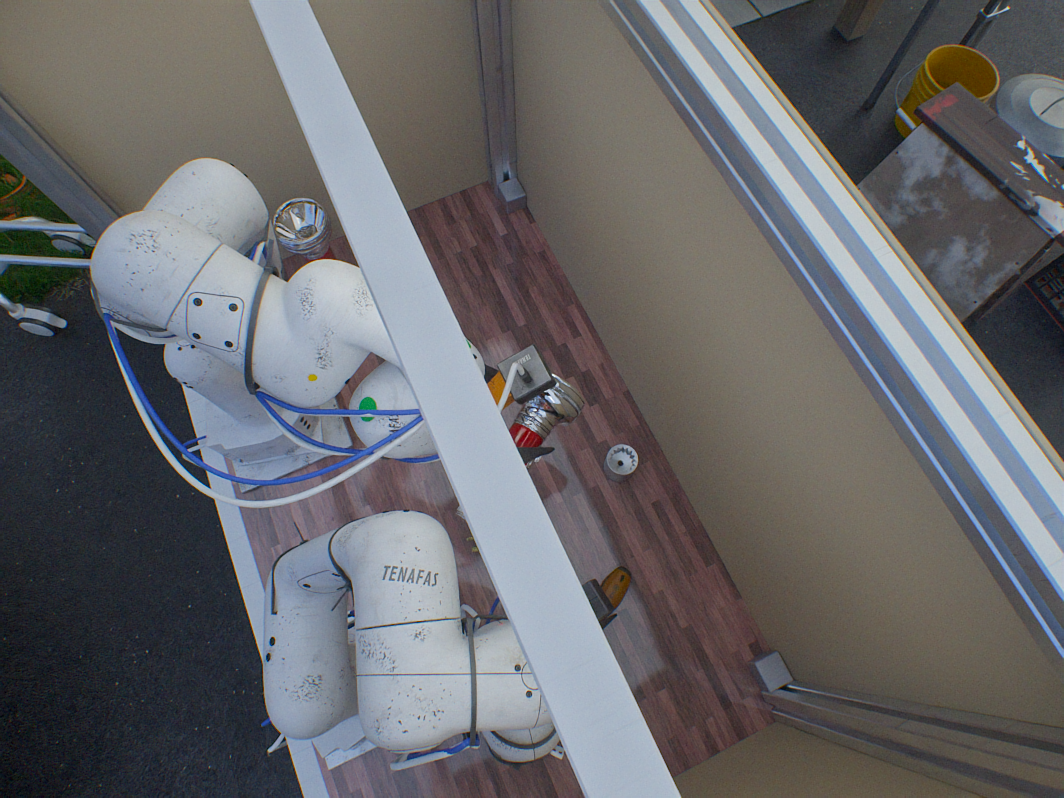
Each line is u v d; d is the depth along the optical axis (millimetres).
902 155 1573
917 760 502
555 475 938
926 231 1603
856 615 588
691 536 906
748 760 732
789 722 770
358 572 476
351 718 751
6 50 615
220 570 1725
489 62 843
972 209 1497
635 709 271
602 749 266
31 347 1963
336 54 781
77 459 1836
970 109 1486
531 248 1073
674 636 860
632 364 914
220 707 1607
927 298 356
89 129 725
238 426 879
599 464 943
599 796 260
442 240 1080
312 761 813
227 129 807
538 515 300
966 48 2048
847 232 377
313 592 599
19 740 1579
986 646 430
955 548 421
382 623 452
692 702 831
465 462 309
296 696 572
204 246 462
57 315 1941
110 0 618
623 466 917
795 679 807
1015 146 1447
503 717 446
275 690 578
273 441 880
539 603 287
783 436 584
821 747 664
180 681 1628
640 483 933
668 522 913
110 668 1639
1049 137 1782
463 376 325
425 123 943
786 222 387
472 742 442
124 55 671
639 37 460
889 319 352
